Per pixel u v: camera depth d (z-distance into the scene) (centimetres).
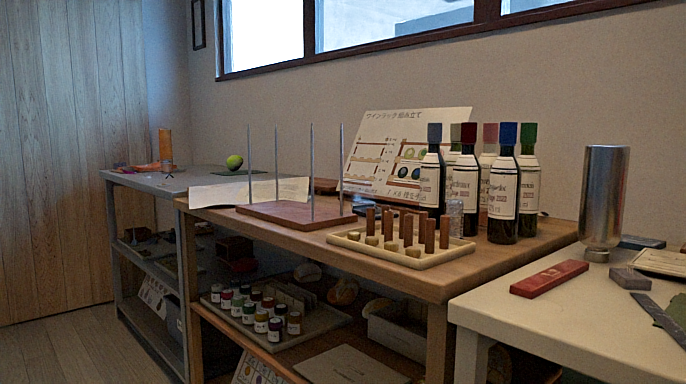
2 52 209.8
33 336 214.6
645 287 65.7
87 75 235.4
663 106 92.1
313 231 96.7
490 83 121.9
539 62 111.0
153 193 158.4
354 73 162.9
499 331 56.8
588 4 99.9
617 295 64.0
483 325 58.6
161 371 184.1
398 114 138.1
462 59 127.8
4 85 211.9
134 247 214.9
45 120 225.0
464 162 89.5
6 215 218.6
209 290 158.9
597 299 62.6
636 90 95.5
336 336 123.6
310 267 168.1
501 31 117.8
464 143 90.0
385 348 116.7
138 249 211.3
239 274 176.8
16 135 217.5
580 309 59.1
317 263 184.7
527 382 100.4
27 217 224.7
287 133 200.2
